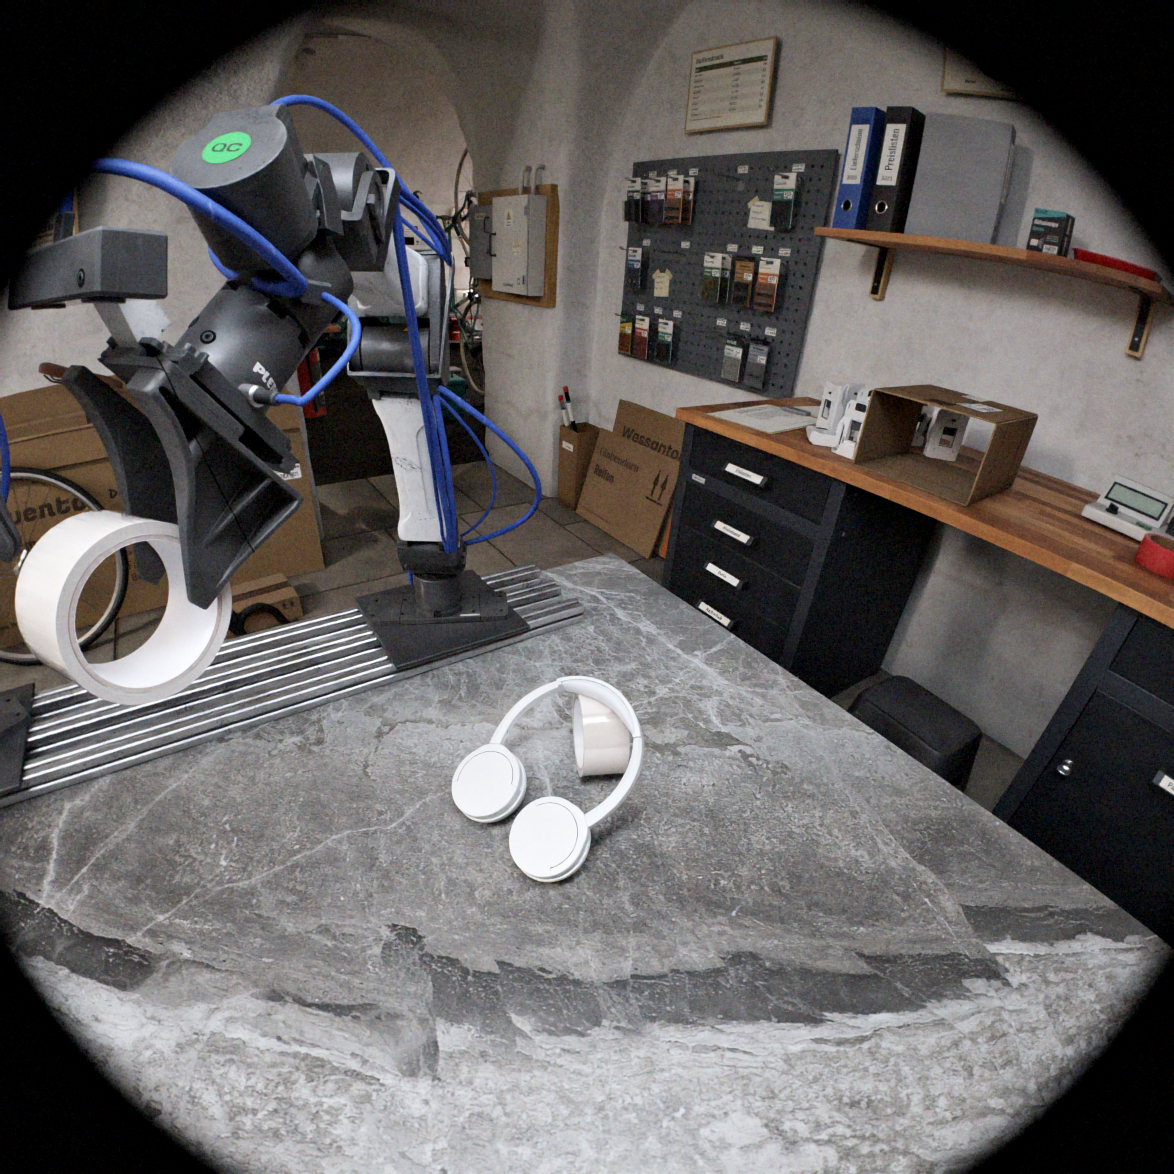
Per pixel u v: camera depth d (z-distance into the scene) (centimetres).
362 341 55.3
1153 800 93.5
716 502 169.5
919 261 159.8
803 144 176.2
